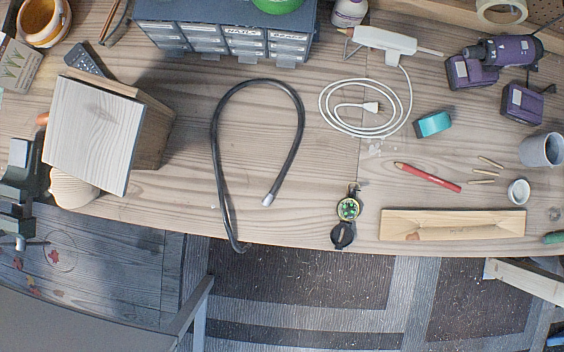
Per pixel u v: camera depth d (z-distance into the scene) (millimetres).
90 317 897
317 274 1647
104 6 824
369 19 821
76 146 576
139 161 664
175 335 922
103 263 1650
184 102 804
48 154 583
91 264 1649
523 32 759
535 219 782
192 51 811
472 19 769
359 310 1632
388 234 762
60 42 817
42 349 644
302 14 630
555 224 780
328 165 793
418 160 794
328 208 786
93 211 783
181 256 1655
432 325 1622
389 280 1643
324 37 816
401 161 794
